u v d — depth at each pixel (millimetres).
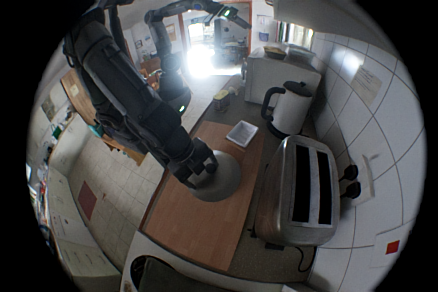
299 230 158
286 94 379
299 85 366
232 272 248
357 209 165
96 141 1880
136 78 133
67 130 1121
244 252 284
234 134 482
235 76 894
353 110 240
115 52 86
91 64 68
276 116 470
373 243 64
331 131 385
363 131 195
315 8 81
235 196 380
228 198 378
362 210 146
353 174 190
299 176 265
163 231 314
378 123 130
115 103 132
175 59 462
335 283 87
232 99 684
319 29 284
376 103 127
